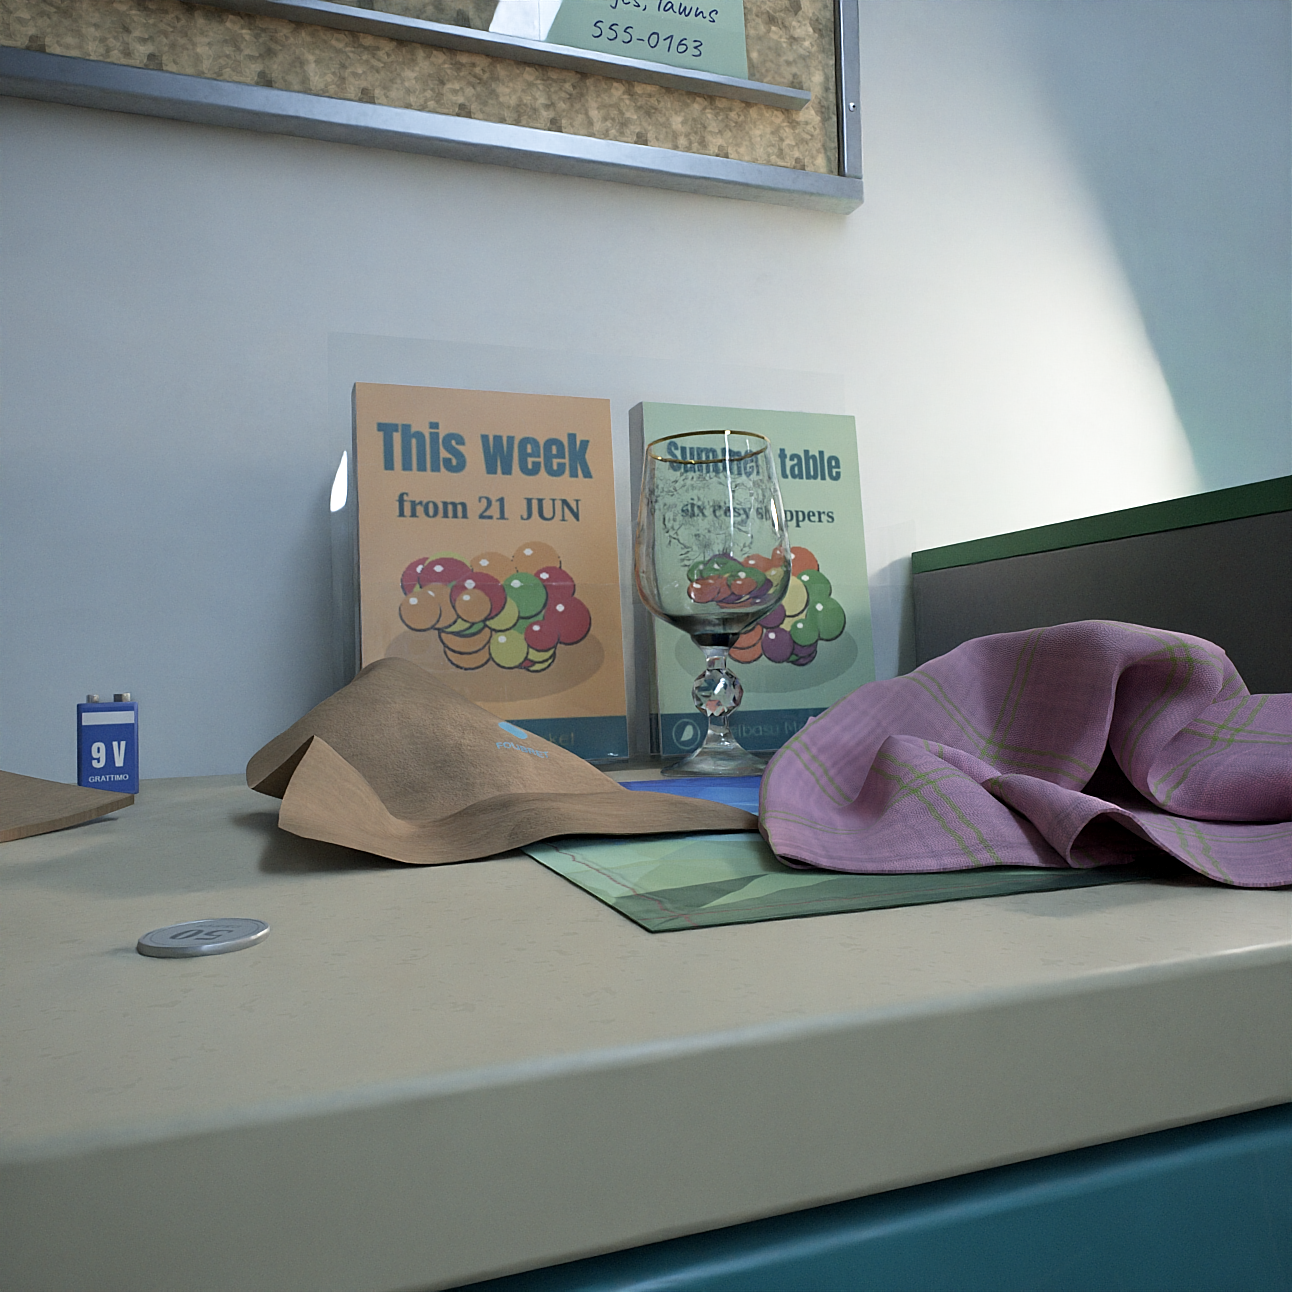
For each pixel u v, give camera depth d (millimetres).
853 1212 160
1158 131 878
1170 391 873
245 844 335
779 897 232
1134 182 867
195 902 247
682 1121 145
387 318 654
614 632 601
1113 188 859
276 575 627
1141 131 872
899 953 186
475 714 440
